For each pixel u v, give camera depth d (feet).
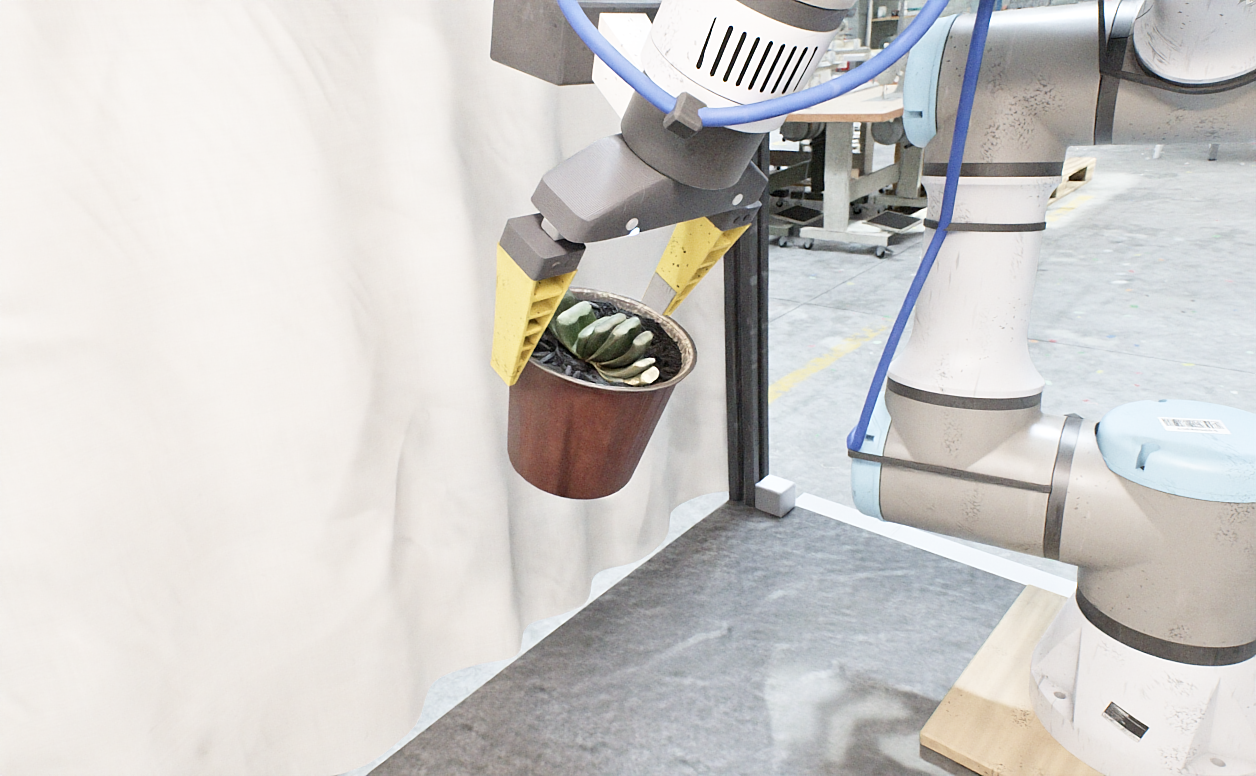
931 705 2.034
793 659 2.190
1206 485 1.570
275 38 1.525
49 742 1.554
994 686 2.028
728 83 1.051
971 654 2.176
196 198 1.516
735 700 2.078
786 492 2.762
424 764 1.979
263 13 1.506
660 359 1.441
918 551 2.570
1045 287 13.219
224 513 1.696
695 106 1.056
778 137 29.284
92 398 1.452
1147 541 1.651
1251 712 1.710
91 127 1.394
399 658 2.000
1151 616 1.699
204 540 1.673
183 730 1.706
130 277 1.475
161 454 1.568
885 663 2.161
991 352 1.771
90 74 1.383
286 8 1.532
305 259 1.641
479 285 1.952
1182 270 13.433
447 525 2.101
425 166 1.812
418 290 1.894
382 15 1.703
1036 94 1.623
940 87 1.697
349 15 1.662
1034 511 1.736
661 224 1.225
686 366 1.419
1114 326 11.602
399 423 1.941
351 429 1.780
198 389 1.605
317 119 1.611
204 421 1.626
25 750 1.543
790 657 2.197
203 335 1.585
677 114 1.046
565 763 1.947
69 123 1.365
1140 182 18.821
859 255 15.595
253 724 1.850
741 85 1.052
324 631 1.858
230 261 1.568
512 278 1.188
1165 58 1.448
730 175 1.172
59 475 1.430
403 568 1.993
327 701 1.913
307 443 1.729
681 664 2.199
